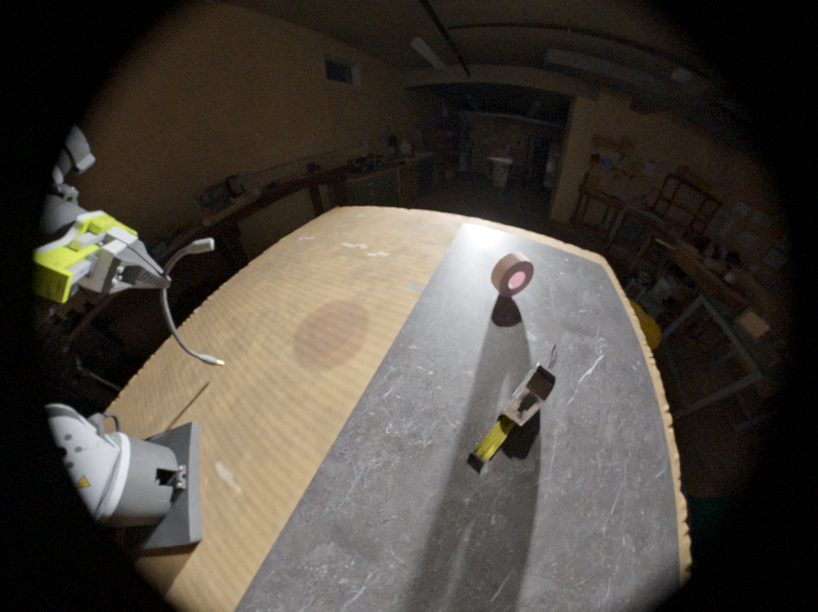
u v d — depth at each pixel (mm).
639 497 68
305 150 1618
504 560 70
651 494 64
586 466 112
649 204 1923
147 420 109
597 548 53
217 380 185
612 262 1849
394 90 2353
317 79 1213
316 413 175
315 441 153
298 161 1609
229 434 138
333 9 573
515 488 115
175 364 189
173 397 149
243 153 1033
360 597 51
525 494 109
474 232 453
